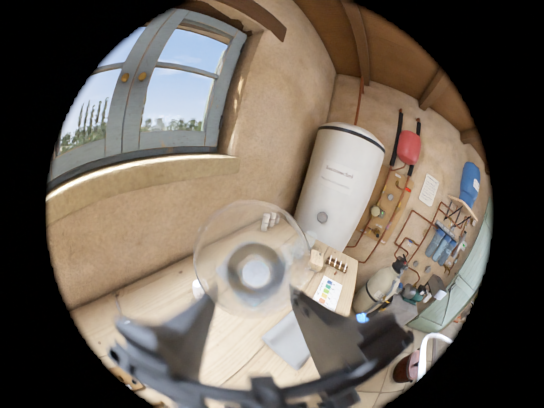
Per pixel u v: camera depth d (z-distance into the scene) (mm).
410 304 703
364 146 611
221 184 514
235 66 350
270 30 210
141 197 261
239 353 218
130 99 141
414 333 517
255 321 319
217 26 129
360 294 1102
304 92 636
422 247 778
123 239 240
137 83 124
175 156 341
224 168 470
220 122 445
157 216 333
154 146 294
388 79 471
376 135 886
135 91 138
